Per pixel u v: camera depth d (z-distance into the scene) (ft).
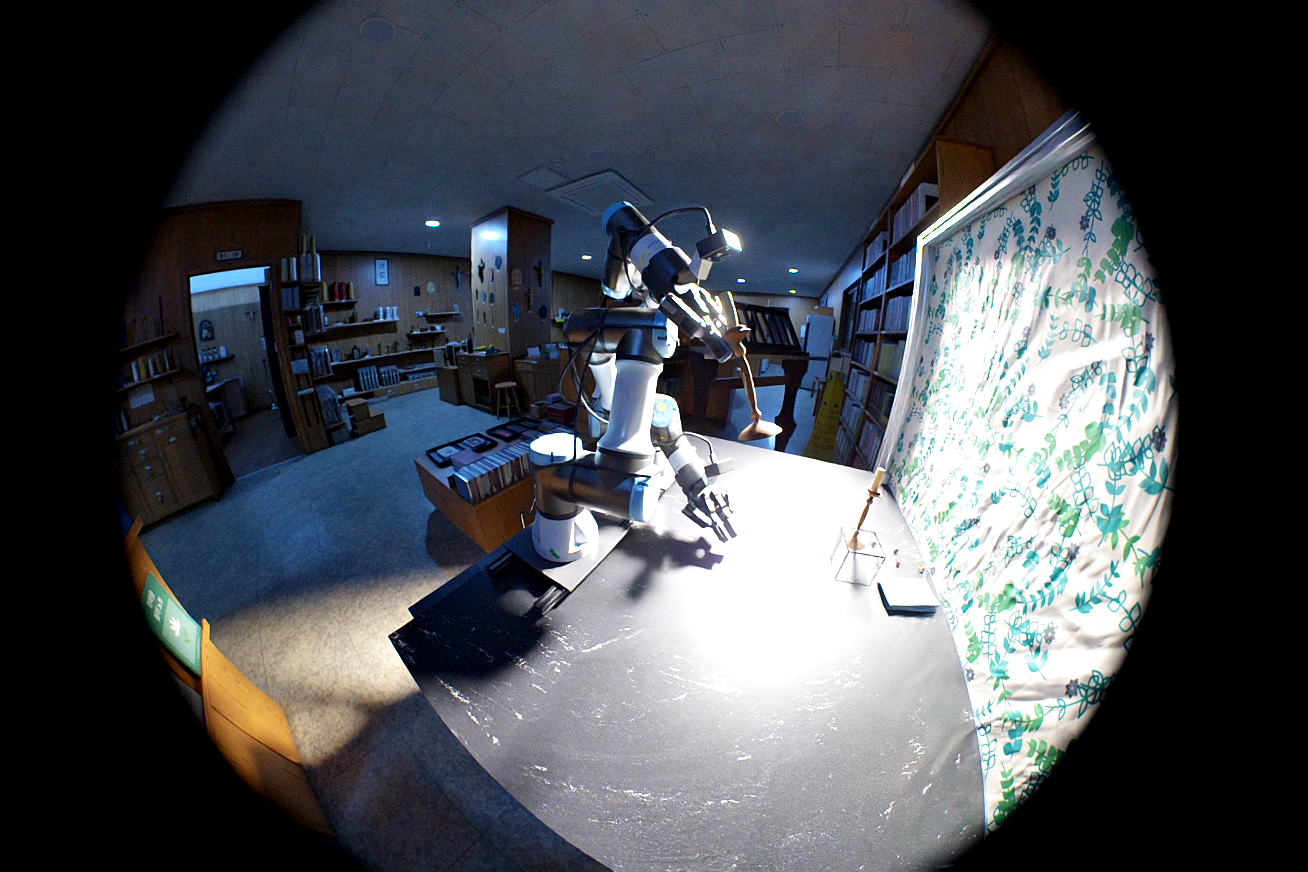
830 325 17.602
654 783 0.580
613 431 1.324
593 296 30.497
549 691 0.885
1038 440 0.666
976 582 0.868
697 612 1.308
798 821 0.392
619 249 1.329
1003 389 0.952
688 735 0.745
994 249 0.934
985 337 1.123
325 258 9.253
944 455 1.513
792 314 31.882
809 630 1.142
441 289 16.069
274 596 2.257
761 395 16.864
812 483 2.545
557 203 9.795
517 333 11.843
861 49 1.866
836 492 2.374
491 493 4.134
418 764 1.339
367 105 2.602
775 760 0.616
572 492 1.346
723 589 1.447
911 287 4.062
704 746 0.701
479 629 1.103
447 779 1.310
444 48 2.088
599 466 1.289
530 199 9.168
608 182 8.035
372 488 5.670
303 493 4.832
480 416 11.369
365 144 3.696
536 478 1.415
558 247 16.605
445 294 16.426
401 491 5.767
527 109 4.227
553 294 25.310
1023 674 0.358
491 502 4.076
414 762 1.341
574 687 0.916
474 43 2.189
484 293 11.585
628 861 0.330
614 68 3.277
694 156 6.383
